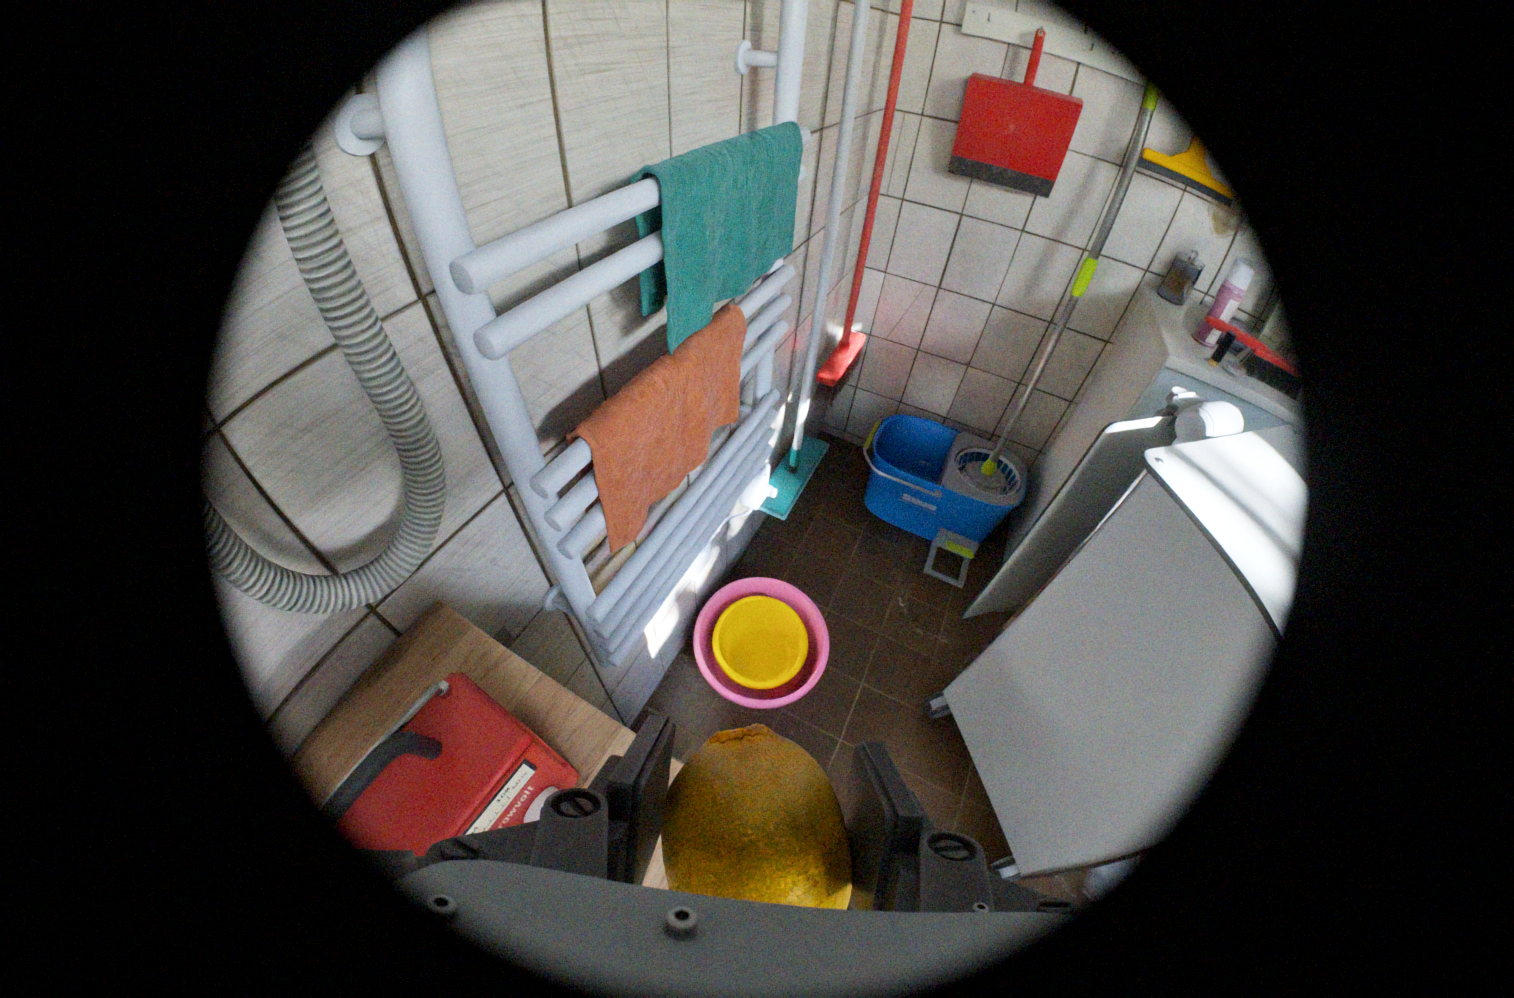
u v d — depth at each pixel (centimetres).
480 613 49.3
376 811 21.2
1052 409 137.6
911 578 142.5
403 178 21.8
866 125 101.2
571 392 50.2
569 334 46.7
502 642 53.9
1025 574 94.6
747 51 51.3
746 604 123.3
